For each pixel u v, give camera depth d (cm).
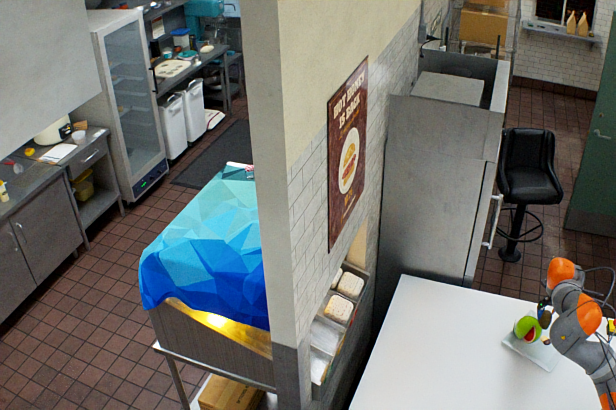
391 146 259.5
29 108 127.3
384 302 320.5
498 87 250.8
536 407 218.9
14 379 331.1
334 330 249.3
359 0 176.2
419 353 250.5
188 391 329.0
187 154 576.7
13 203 350.3
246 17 122.4
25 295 374.6
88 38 142.0
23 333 367.0
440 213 270.1
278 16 119.3
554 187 373.5
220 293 206.1
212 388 287.1
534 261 417.9
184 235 219.2
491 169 245.5
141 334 369.2
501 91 246.8
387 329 264.2
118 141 446.6
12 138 123.9
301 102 144.0
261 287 194.7
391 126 253.4
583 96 680.5
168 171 542.9
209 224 224.8
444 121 241.3
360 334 303.7
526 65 692.6
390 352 252.1
